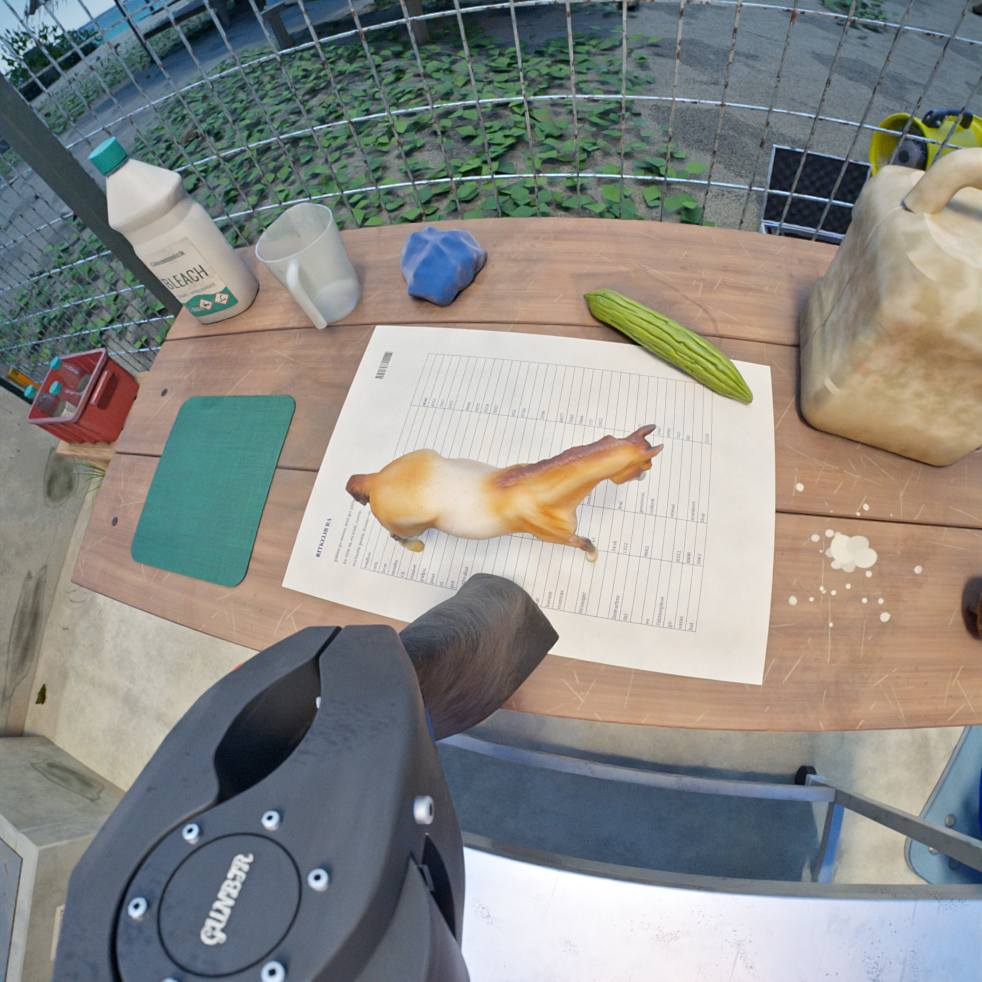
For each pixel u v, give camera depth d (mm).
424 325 498
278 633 394
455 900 101
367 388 477
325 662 123
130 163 360
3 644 1177
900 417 310
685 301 458
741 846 837
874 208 250
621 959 279
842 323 308
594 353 449
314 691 126
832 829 663
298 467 457
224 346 549
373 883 59
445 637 224
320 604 398
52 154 492
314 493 440
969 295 196
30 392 911
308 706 124
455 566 392
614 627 353
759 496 370
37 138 460
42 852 655
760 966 254
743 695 315
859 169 1187
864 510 348
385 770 82
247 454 472
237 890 56
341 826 70
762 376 411
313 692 126
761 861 812
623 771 796
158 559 443
